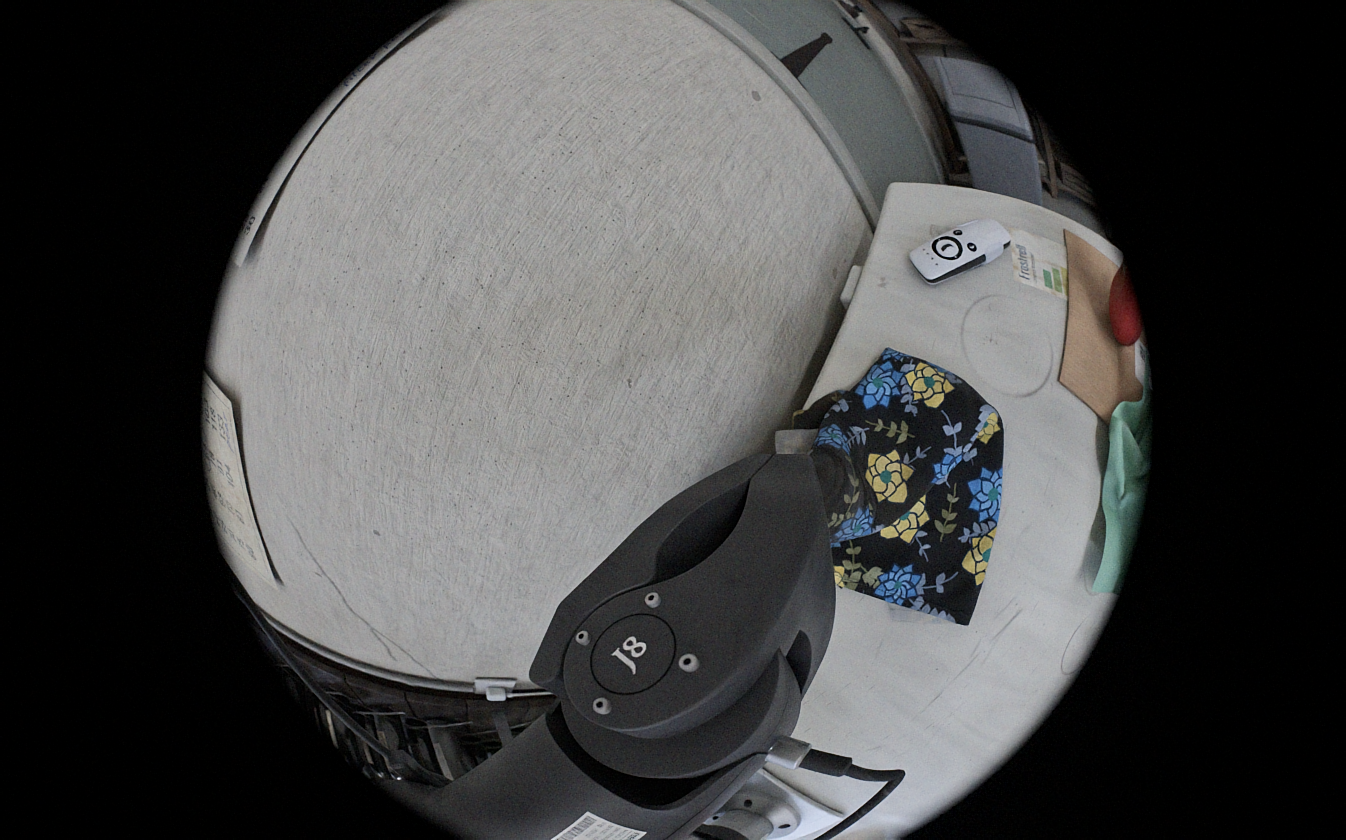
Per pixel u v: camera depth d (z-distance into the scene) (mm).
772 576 62
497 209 164
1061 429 81
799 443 249
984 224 130
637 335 274
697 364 324
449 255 158
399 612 210
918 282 210
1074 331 64
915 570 154
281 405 85
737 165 248
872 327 244
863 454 199
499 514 260
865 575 179
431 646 249
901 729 88
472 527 247
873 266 253
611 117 167
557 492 288
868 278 256
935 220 193
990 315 147
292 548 95
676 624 60
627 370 283
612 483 321
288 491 97
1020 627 61
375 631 185
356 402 147
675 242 256
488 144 130
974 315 160
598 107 155
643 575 79
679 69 158
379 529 183
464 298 180
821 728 138
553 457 273
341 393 135
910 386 185
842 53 192
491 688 321
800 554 64
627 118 173
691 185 237
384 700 149
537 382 240
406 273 142
